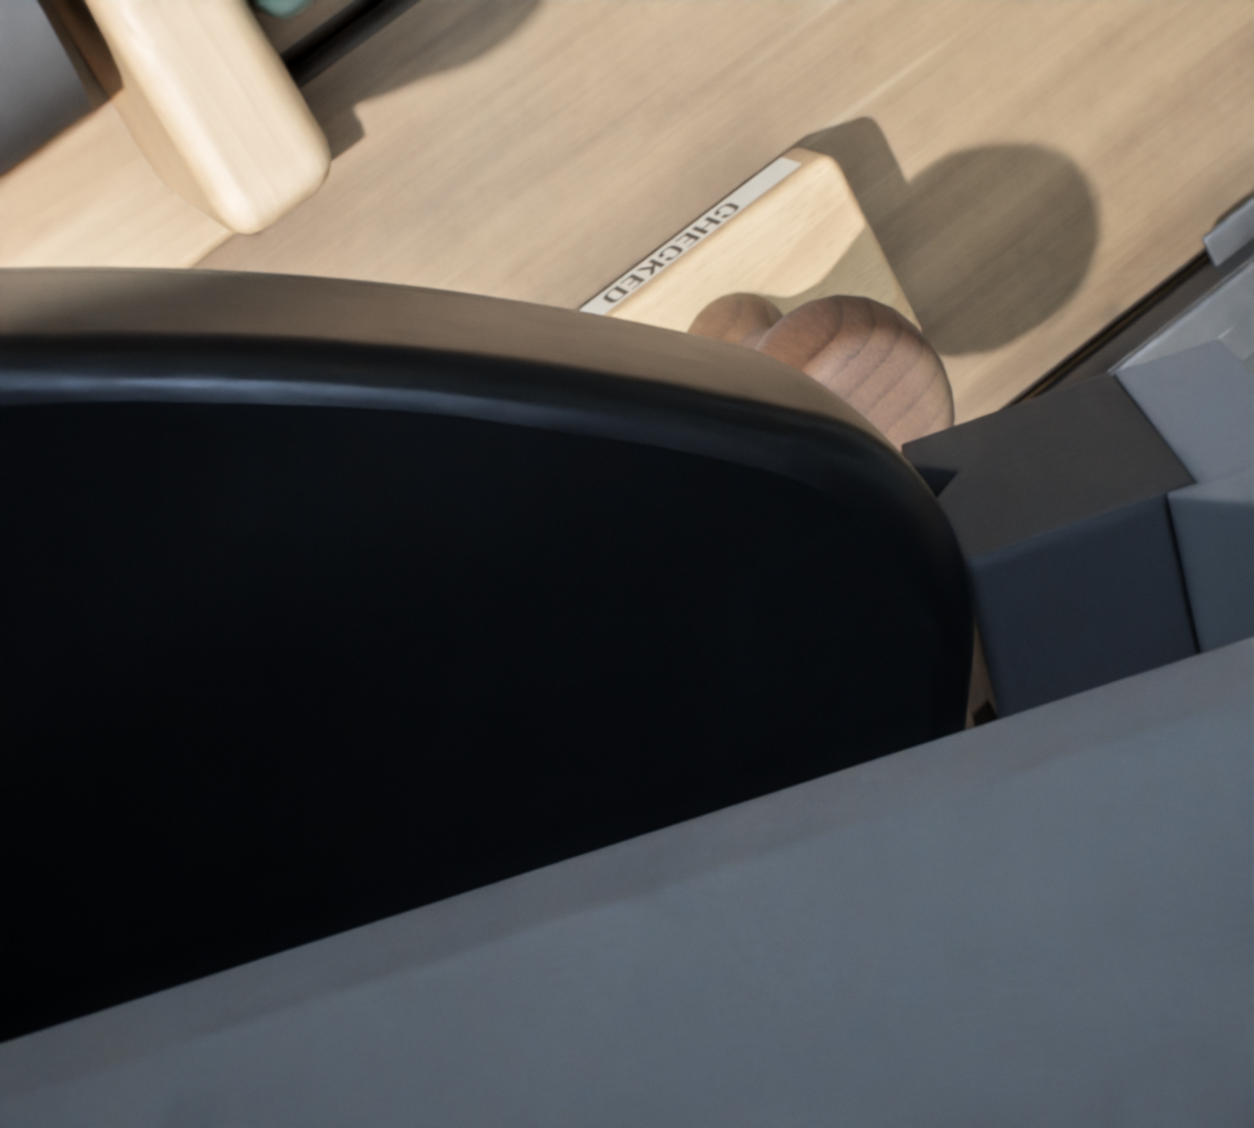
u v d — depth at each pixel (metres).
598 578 0.098
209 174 0.369
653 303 0.446
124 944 0.097
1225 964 0.059
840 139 0.473
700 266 0.448
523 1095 0.063
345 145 0.445
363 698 0.098
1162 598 0.108
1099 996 0.060
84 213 0.419
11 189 0.415
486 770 0.099
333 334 0.098
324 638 0.097
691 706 0.100
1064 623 0.108
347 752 0.098
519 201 0.456
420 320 0.102
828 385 0.399
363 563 0.097
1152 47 0.489
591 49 0.455
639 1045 0.063
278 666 0.097
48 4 0.411
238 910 0.098
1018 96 0.482
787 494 0.099
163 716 0.096
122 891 0.097
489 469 0.097
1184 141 0.495
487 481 0.097
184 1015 0.072
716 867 0.070
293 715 0.097
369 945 0.073
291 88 0.371
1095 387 0.119
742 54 0.464
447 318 0.104
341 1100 0.065
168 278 0.107
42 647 0.095
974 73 0.479
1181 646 0.108
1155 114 0.492
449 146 0.450
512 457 0.097
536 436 0.097
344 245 0.448
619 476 0.098
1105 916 0.062
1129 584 0.107
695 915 0.068
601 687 0.099
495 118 0.452
